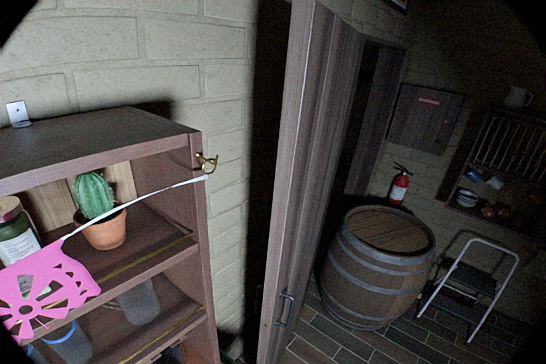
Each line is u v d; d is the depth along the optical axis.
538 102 1.428
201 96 0.677
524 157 1.420
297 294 1.404
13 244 0.350
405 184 2.126
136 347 0.535
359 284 1.605
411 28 1.640
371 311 1.660
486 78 1.585
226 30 0.645
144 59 0.529
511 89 1.409
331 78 0.672
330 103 0.750
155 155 0.485
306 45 0.442
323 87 0.618
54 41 0.391
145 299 0.653
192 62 0.617
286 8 0.761
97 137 0.349
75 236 0.490
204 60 0.639
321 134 0.755
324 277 1.900
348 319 1.821
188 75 0.622
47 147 0.308
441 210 2.106
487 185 1.805
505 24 1.373
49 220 0.489
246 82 0.770
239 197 0.970
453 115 1.693
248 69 0.756
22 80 0.378
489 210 1.672
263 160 0.991
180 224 0.527
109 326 0.571
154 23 0.508
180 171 0.446
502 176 1.595
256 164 0.967
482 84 1.617
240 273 1.215
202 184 0.446
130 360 0.507
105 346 0.526
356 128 2.943
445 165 1.968
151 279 0.713
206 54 0.632
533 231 1.484
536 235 1.460
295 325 1.912
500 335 1.812
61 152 0.296
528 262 1.774
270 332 0.938
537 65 1.347
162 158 0.471
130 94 0.536
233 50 0.687
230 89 0.736
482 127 1.500
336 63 0.679
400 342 1.806
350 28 0.730
